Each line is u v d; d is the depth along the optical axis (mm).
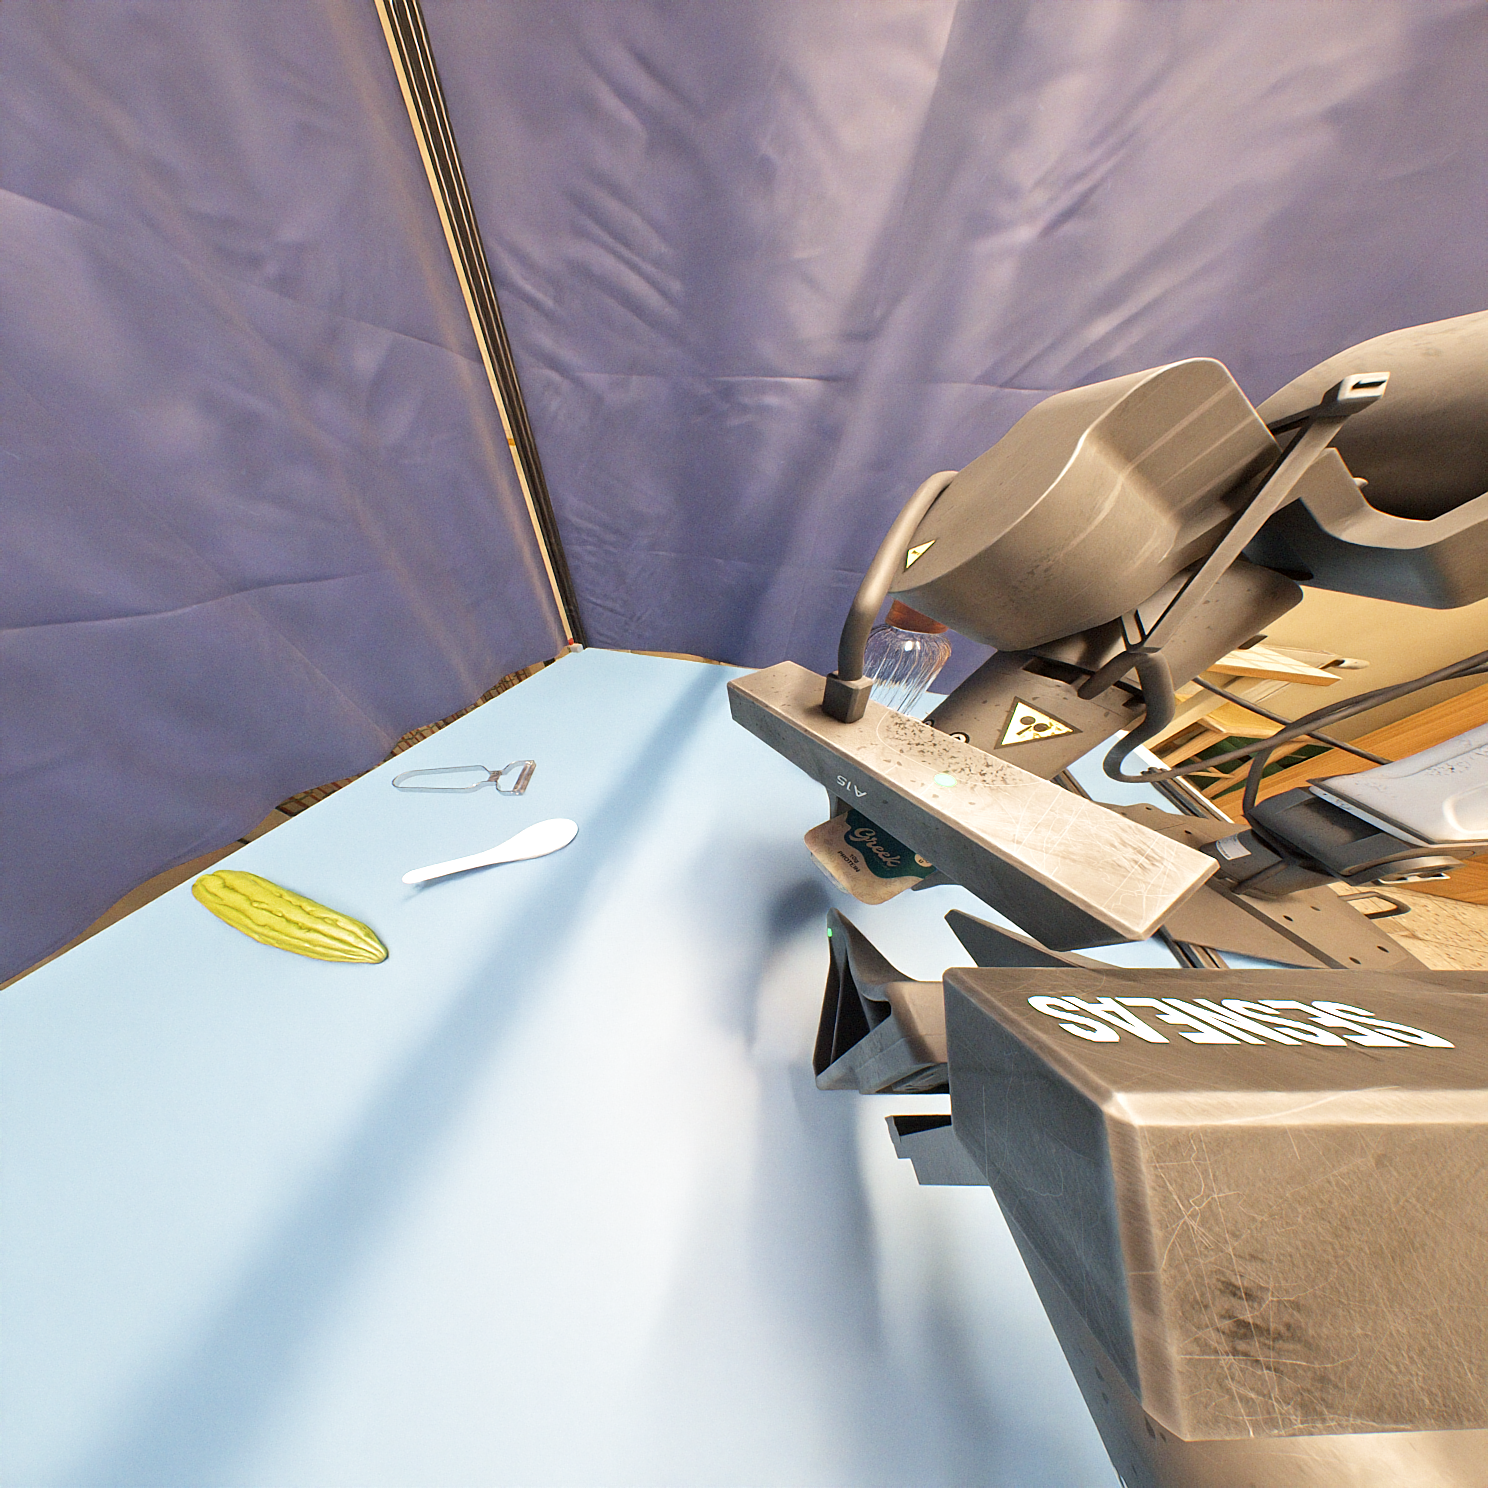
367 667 425
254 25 246
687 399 459
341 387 344
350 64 288
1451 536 76
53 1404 141
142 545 256
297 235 294
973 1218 191
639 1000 261
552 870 341
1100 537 86
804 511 518
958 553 95
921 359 389
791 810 424
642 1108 216
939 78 281
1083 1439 147
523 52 306
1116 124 280
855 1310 167
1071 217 311
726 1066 234
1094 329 355
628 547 617
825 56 279
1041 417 91
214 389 269
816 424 444
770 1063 237
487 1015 248
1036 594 97
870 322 379
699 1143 206
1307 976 55
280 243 288
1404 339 88
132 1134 197
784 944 299
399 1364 151
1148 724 127
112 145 215
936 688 693
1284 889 314
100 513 238
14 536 213
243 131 258
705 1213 187
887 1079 81
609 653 763
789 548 558
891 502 486
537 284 402
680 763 482
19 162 192
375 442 381
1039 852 70
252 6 243
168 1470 133
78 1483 130
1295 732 216
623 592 682
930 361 387
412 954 276
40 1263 164
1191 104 272
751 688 126
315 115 279
